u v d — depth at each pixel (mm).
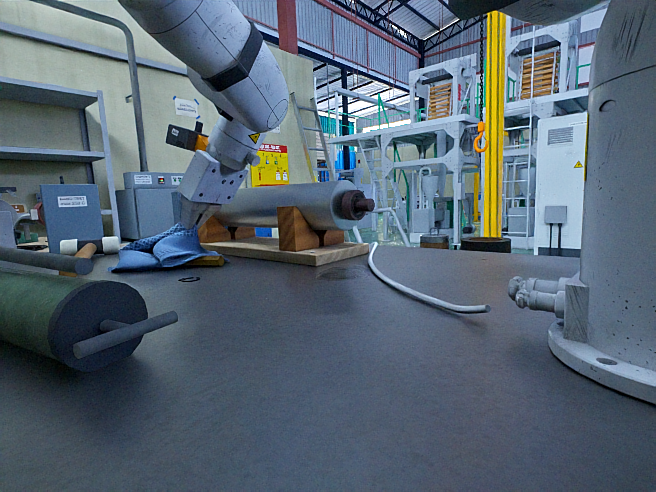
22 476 142
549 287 254
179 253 563
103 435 165
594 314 206
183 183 565
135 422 173
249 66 379
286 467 140
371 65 14069
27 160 2759
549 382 193
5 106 2653
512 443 148
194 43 353
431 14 15031
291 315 320
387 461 141
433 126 6851
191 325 305
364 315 311
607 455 140
